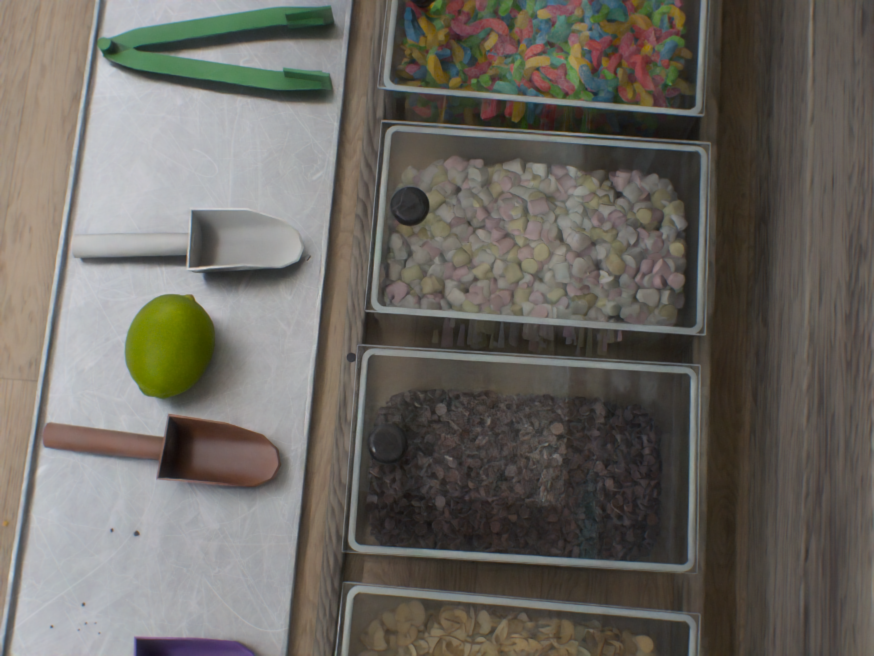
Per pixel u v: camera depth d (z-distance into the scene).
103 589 0.881
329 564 0.867
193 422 0.884
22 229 0.942
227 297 0.927
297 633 0.877
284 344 0.919
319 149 0.953
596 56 0.876
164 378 0.862
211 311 0.925
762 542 0.844
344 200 0.947
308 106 0.960
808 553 0.751
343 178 0.951
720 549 0.889
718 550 0.889
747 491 0.898
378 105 0.942
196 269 0.903
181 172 0.949
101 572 0.883
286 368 0.915
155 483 0.897
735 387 0.915
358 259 0.916
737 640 0.875
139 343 0.860
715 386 0.915
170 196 0.944
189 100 0.961
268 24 0.962
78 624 0.875
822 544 0.722
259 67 0.967
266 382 0.913
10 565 0.878
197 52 0.970
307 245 0.936
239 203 0.943
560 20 0.881
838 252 0.734
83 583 0.881
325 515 0.895
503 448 0.882
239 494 0.895
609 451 0.882
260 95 0.962
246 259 0.926
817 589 0.725
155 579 0.882
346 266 0.935
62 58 0.973
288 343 0.919
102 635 0.874
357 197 0.927
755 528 0.865
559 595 0.882
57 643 0.872
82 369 0.915
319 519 0.894
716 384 0.915
